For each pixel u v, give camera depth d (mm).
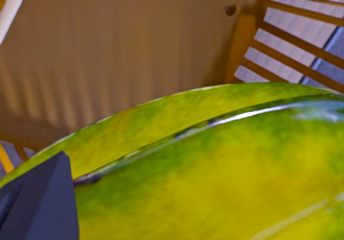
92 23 336
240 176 104
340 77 1774
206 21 370
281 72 415
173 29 361
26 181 94
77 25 332
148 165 100
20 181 96
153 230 103
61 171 93
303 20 409
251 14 379
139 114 135
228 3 373
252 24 380
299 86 128
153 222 103
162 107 134
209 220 105
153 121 132
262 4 376
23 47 322
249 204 105
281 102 106
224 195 104
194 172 102
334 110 109
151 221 103
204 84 383
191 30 367
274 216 107
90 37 338
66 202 88
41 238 76
